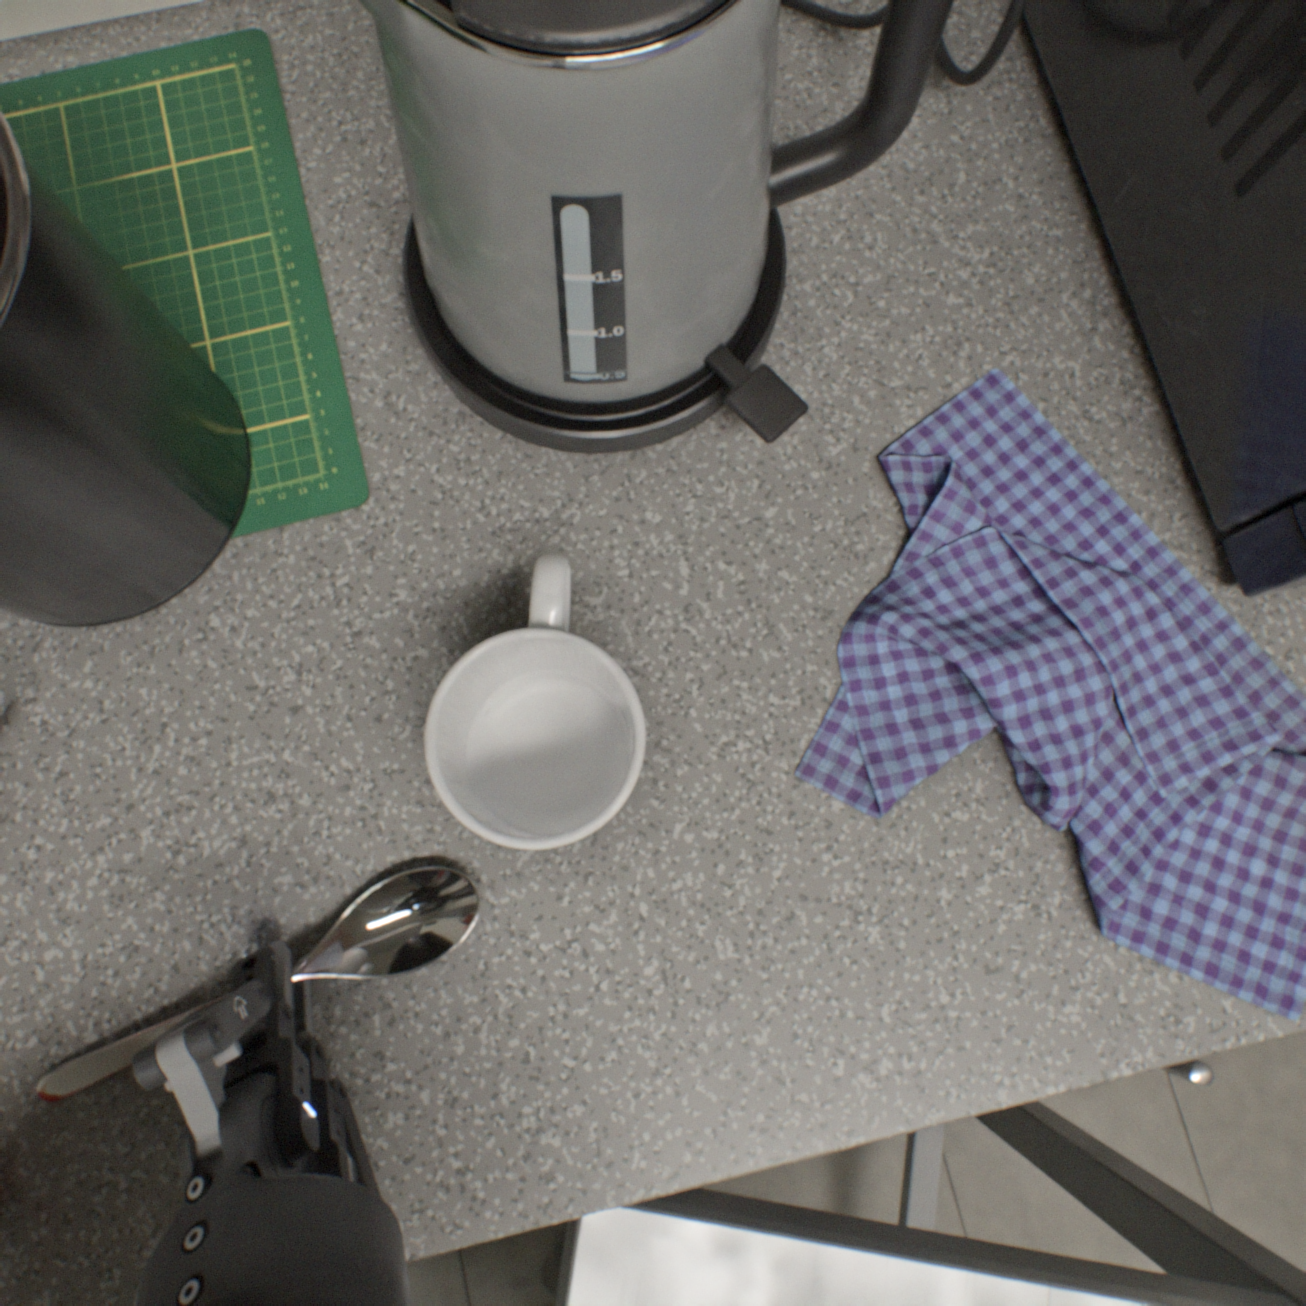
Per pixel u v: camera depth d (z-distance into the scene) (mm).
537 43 268
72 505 353
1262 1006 420
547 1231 1228
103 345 334
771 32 310
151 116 508
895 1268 448
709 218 352
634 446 466
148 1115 413
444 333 471
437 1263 1221
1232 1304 464
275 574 461
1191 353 438
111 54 518
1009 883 432
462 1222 405
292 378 478
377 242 496
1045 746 416
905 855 434
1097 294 489
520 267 360
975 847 435
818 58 517
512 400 464
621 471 471
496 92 288
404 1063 417
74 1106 414
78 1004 422
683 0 267
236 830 437
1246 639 451
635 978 424
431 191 356
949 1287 447
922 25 356
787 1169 1242
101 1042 419
